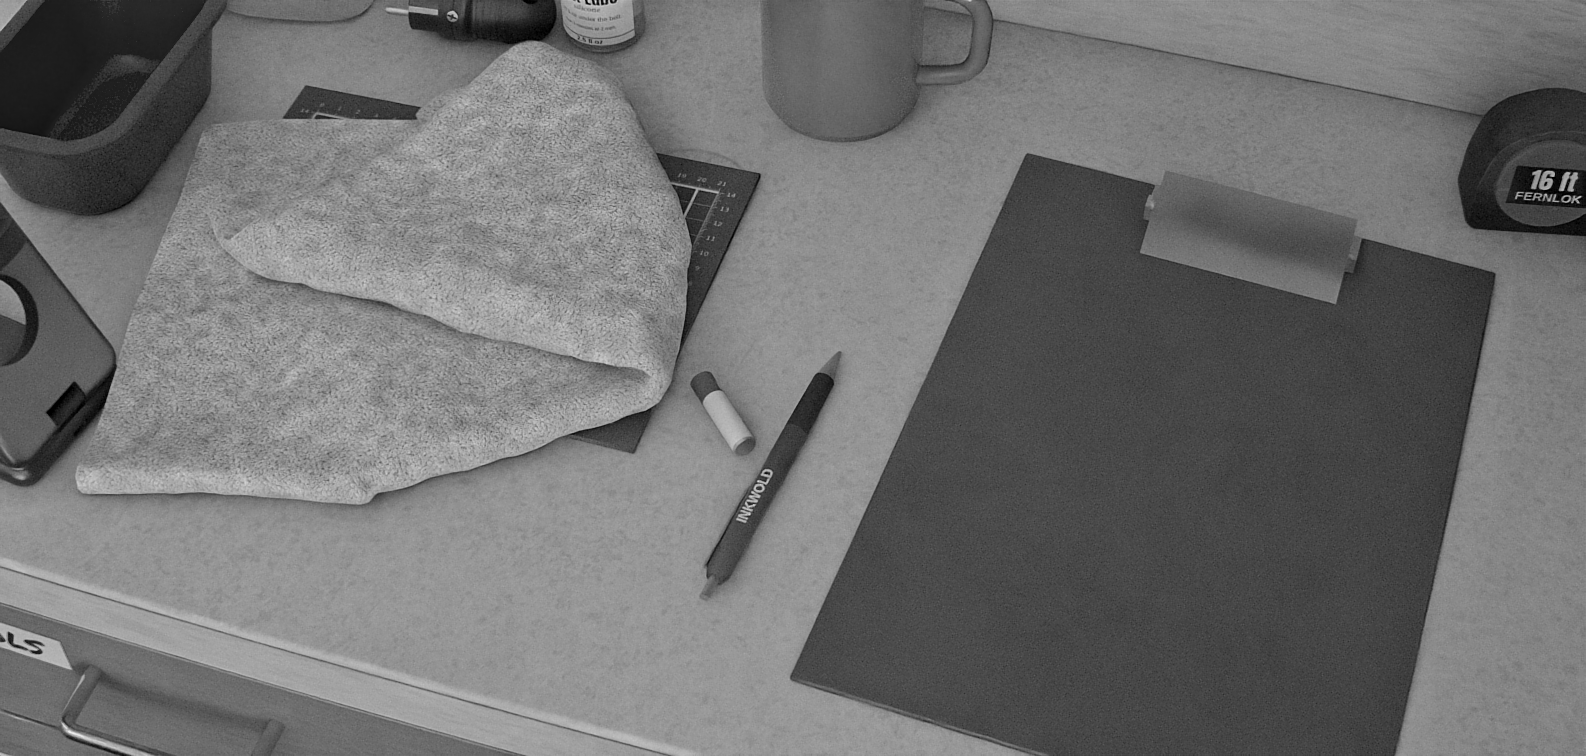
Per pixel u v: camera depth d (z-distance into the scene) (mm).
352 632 818
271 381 891
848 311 933
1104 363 906
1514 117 930
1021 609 819
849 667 802
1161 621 814
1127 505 853
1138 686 794
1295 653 803
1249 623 813
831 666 802
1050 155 1001
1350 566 831
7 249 805
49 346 868
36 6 997
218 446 863
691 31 1067
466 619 822
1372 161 998
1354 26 1005
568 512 858
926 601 822
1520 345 915
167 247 955
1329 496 855
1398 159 999
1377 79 1023
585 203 936
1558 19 964
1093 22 1053
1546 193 938
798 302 937
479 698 798
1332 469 865
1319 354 909
